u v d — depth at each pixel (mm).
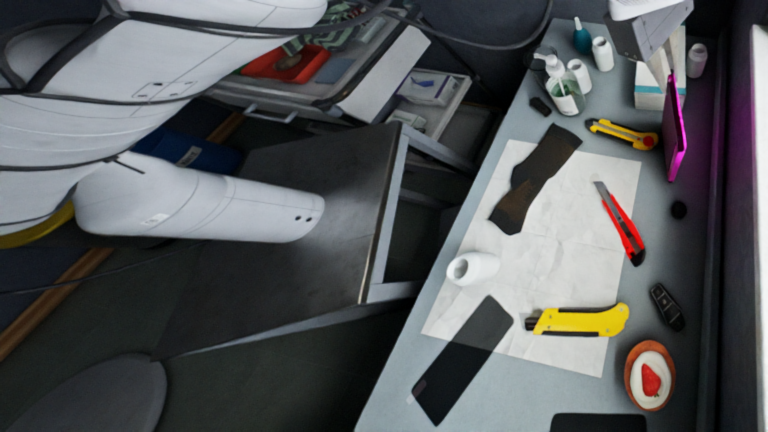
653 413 397
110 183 333
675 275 482
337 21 782
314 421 995
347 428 986
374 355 1085
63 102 195
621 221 518
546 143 592
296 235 496
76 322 1138
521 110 648
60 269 1168
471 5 890
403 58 879
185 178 372
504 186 559
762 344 252
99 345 1102
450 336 440
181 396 1028
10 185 235
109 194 333
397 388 411
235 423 993
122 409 986
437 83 1077
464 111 1429
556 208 537
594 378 416
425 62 1278
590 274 482
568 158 577
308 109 726
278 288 464
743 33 560
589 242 507
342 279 471
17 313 1100
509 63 1155
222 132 1536
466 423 392
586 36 680
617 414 396
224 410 1009
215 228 402
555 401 403
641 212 534
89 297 1181
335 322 649
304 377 1054
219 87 733
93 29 158
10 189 238
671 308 446
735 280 382
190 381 1048
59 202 291
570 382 414
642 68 615
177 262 1246
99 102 201
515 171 559
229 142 1538
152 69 196
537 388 410
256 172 564
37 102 191
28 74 179
